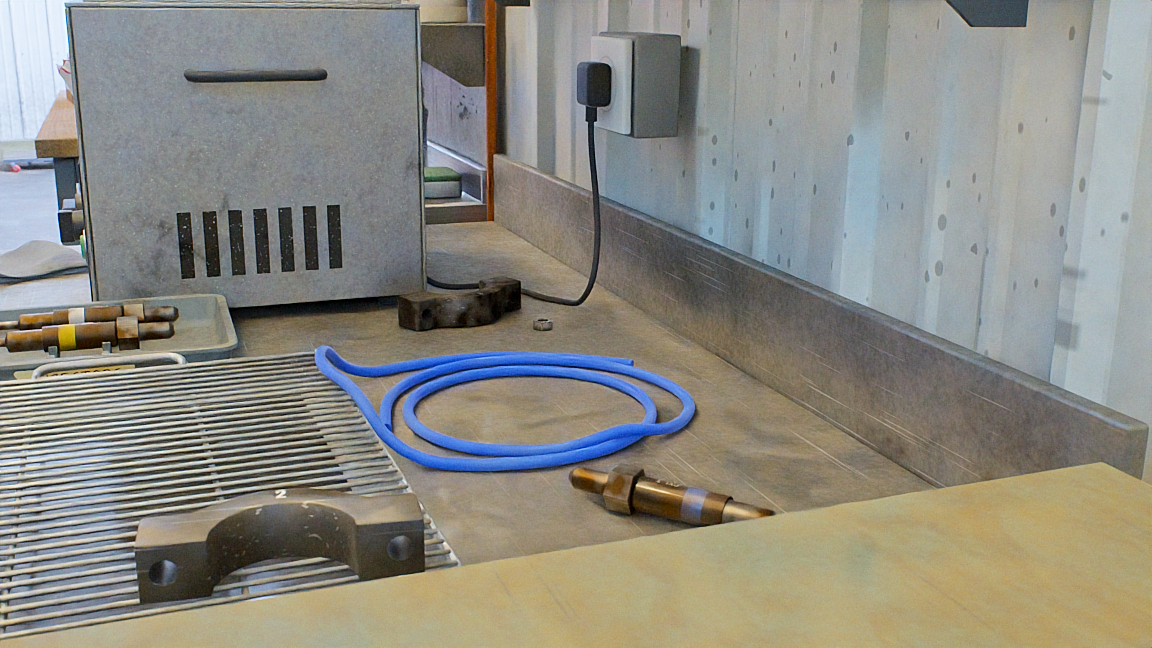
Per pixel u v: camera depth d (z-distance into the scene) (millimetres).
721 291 997
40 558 558
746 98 1013
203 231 1066
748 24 999
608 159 1269
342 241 1114
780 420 860
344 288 1126
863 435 817
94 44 996
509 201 1531
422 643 379
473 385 929
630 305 1175
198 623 389
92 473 738
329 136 1085
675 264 1078
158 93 1024
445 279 1273
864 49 823
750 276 948
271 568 552
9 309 1020
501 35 1638
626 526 686
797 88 936
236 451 691
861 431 819
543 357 979
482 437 821
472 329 1084
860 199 850
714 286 1009
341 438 714
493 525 685
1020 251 716
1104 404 663
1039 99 690
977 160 745
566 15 1397
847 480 754
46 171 7840
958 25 749
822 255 922
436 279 1272
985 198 741
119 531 660
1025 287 714
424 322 1073
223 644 377
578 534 675
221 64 1036
